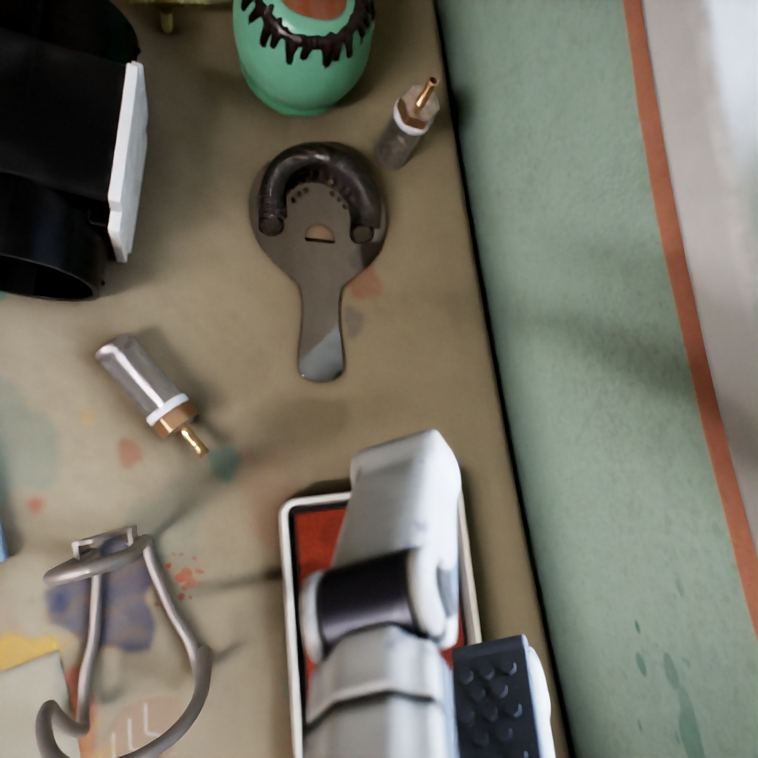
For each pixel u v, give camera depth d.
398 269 0.475
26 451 0.392
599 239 0.373
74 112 0.352
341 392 0.449
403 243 0.480
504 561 0.462
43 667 0.378
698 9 0.265
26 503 0.388
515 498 0.473
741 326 0.256
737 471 0.266
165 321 0.424
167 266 0.430
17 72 0.347
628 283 0.355
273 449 0.430
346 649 0.076
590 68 0.369
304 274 0.452
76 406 0.402
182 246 0.435
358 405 0.451
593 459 0.400
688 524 0.336
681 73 0.272
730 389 0.263
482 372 0.481
